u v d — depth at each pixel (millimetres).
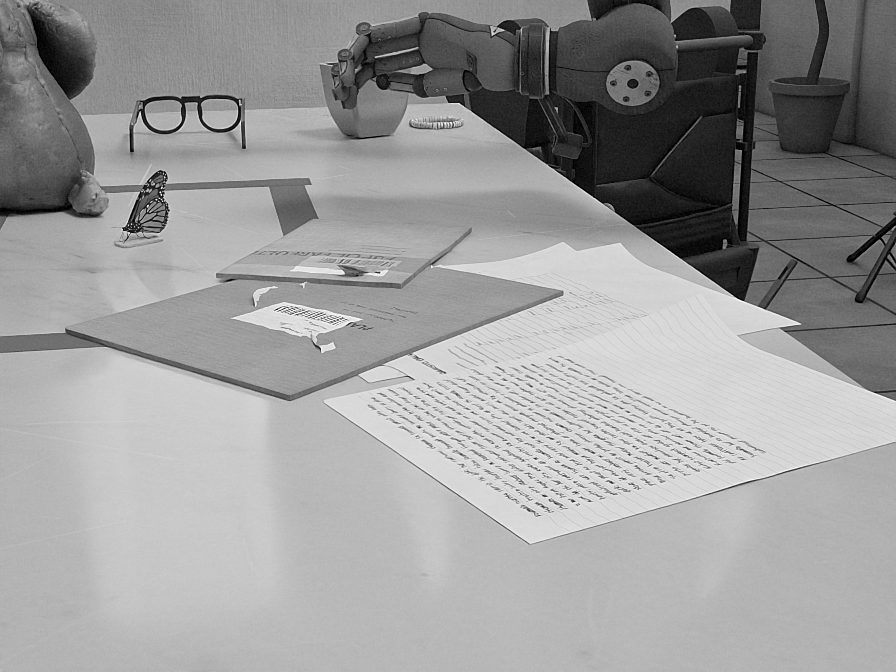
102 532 609
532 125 2161
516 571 570
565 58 1162
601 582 560
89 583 563
